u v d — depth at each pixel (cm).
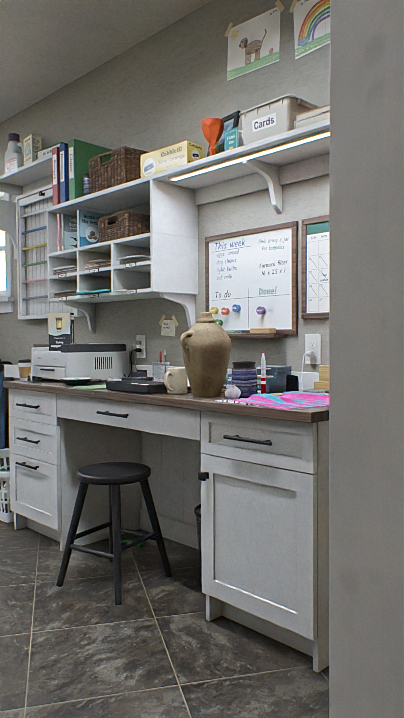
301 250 227.9
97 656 181.6
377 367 28.4
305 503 170.8
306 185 227.4
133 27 282.0
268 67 238.9
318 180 223.5
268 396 191.0
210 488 198.5
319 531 171.1
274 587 181.0
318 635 171.8
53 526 272.4
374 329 28.5
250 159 222.0
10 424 299.8
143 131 296.2
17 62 316.9
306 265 226.9
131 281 280.3
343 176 30.0
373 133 28.3
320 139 202.5
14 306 398.3
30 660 179.7
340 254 30.3
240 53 249.1
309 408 173.8
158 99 287.4
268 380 219.3
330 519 31.4
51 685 166.7
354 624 30.1
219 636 193.2
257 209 245.1
